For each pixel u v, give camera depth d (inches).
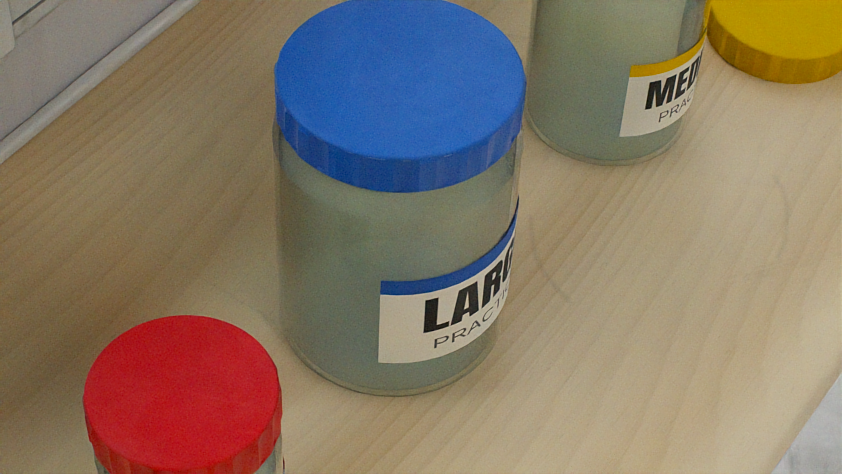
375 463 23.75
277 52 29.73
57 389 24.41
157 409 19.55
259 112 28.64
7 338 25.02
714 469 23.88
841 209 27.59
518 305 25.88
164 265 26.16
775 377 25.08
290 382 24.68
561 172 27.92
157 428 19.36
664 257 26.69
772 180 28.00
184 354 20.13
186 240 26.55
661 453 24.05
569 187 27.69
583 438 24.18
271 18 30.37
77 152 27.82
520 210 27.28
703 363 25.22
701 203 27.56
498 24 30.50
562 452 24.00
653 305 25.99
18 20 24.05
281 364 24.91
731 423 24.46
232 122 28.45
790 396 24.84
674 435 24.28
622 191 27.67
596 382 24.90
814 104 29.36
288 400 24.46
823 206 27.62
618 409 24.57
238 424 19.45
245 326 25.38
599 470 23.80
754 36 29.60
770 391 24.90
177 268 26.13
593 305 25.94
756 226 27.24
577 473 23.76
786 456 23.65
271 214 27.01
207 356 20.13
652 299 26.07
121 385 19.77
